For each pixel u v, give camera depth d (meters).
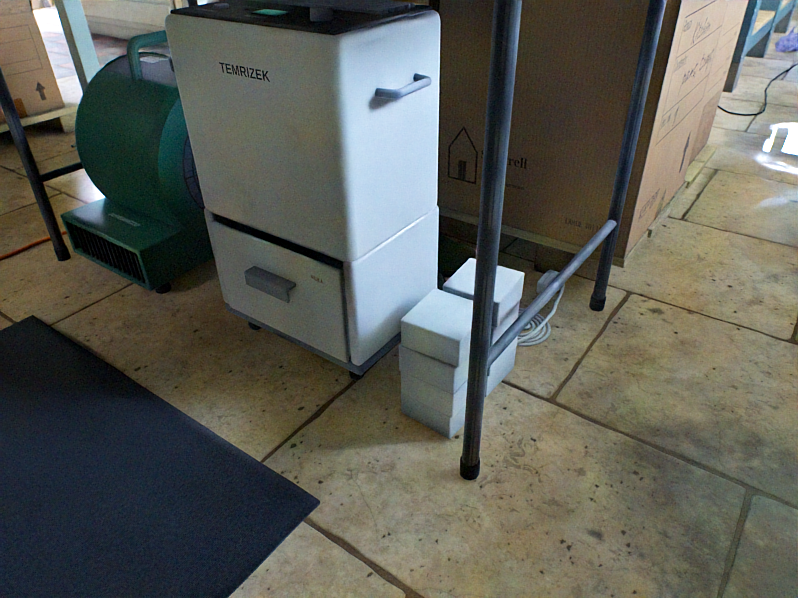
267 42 0.764
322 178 0.823
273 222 0.936
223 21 0.807
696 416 0.980
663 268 1.361
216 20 0.814
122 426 0.973
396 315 1.030
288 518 0.821
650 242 1.461
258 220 0.957
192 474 0.889
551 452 0.923
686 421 0.972
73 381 1.064
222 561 0.771
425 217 1.004
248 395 1.039
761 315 1.206
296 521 0.817
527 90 1.168
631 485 0.870
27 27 2.030
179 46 0.869
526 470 0.895
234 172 0.934
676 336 1.155
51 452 0.934
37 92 2.119
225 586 0.742
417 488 0.872
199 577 0.754
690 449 0.923
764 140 2.028
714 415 0.981
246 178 0.923
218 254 1.070
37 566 0.775
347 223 0.842
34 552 0.791
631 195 1.145
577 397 1.022
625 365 1.088
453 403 0.899
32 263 1.430
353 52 0.731
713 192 1.692
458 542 0.798
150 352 1.142
